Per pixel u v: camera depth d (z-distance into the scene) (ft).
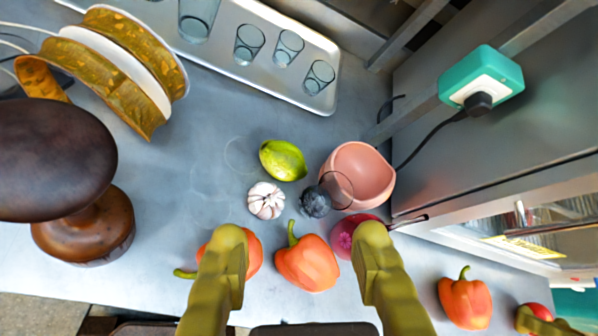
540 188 1.138
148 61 1.128
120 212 1.047
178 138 1.521
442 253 2.021
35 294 1.107
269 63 1.926
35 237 0.947
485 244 1.876
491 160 1.346
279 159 1.484
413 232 1.807
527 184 1.178
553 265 2.123
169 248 1.337
